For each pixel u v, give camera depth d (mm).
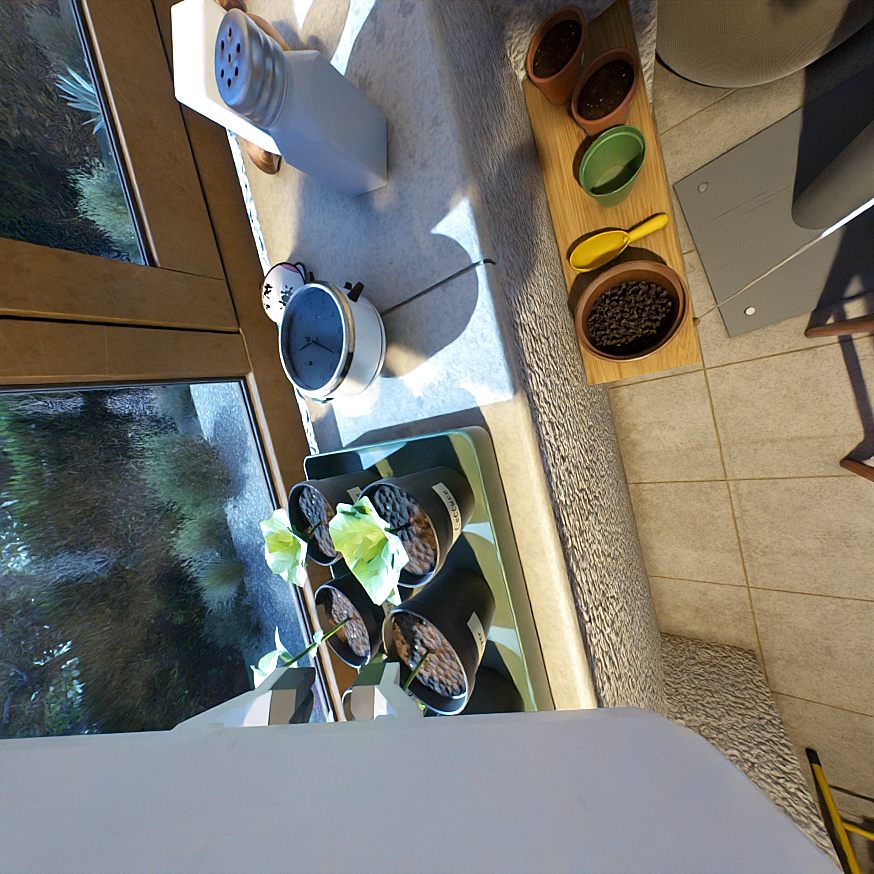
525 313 345
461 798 52
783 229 704
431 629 196
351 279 264
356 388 233
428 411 242
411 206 218
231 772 58
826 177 564
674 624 982
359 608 226
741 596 873
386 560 170
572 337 586
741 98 713
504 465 213
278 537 232
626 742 63
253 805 52
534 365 335
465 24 345
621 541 642
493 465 203
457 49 305
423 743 64
